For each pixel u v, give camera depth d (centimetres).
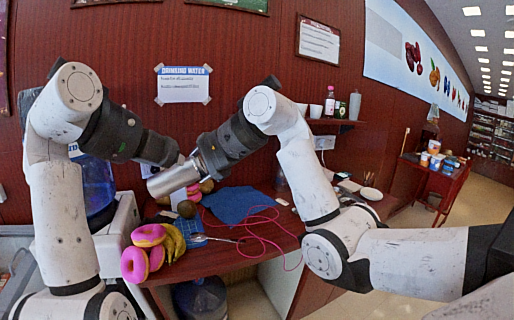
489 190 274.6
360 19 95.6
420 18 125.2
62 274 10.9
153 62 63.7
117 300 12.7
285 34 81.2
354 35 97.6
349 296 116.0
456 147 340.8
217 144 40.2
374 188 100.7
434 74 165.5
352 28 95.4
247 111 31.6
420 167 138.8
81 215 15.4
